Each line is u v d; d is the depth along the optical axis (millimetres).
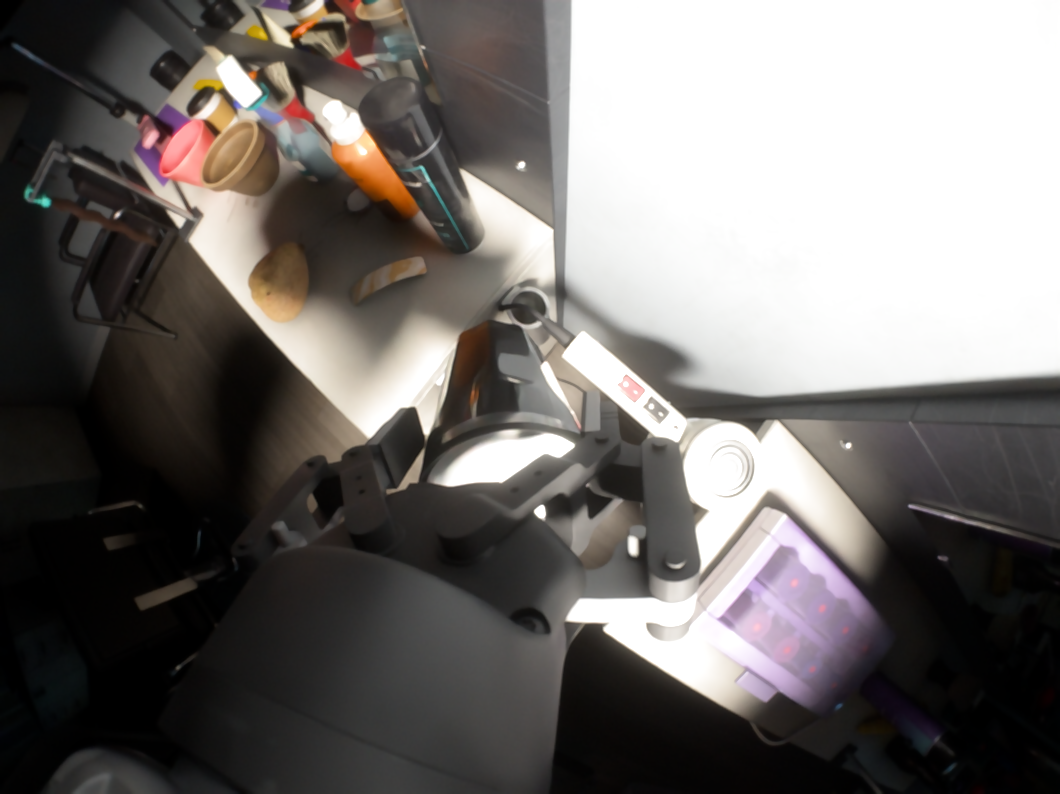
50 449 1003
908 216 135
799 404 416
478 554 93
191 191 471
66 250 856
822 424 358
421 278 458
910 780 439
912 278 163
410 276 446
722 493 362
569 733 1333
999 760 371
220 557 1301
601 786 1334
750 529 435
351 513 101
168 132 470
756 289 315
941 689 437
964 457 187
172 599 842
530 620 77
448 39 210
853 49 84
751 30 112
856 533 444
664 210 314
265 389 1352
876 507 392
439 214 348
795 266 249
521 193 417
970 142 72
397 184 382
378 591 57
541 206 416
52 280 847
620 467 128
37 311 821
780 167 182
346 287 462
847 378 305
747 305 349
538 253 474
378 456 154
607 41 174
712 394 667
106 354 1397
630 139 256
